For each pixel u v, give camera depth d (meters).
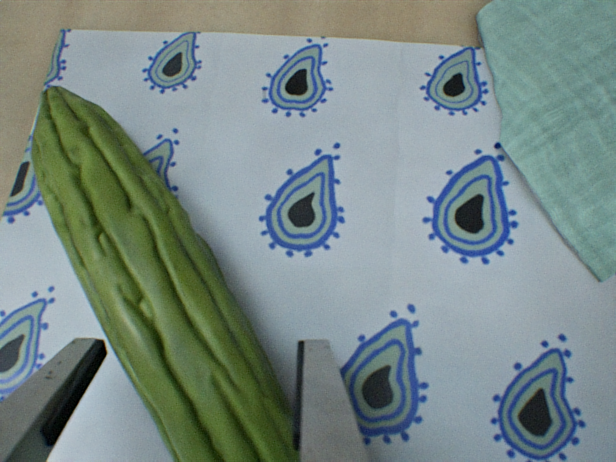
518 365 0.145
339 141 0.174
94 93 0.188
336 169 0.171
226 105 0.182
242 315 0.130
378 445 0.140
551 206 0.154
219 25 0.196
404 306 0.154
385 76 0.182
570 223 0.154
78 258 0.132
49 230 0.170
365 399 0.145
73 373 0.119
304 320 0.154
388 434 0.141
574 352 0.145
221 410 0.111
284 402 0.122
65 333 0.157
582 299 0.150
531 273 0.154
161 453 0.143
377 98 0.179
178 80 0.188
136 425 0.145
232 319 0.125
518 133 0.158
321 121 0.178
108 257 0.125
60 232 0.135
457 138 0.172
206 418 0.112
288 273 0.159
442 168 0.168
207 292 0.125
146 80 0.188
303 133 0.176
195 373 0.114
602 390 0.141
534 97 0.159
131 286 0.121
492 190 0.165
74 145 0.140
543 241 0.157
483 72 0.180
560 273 0.153
